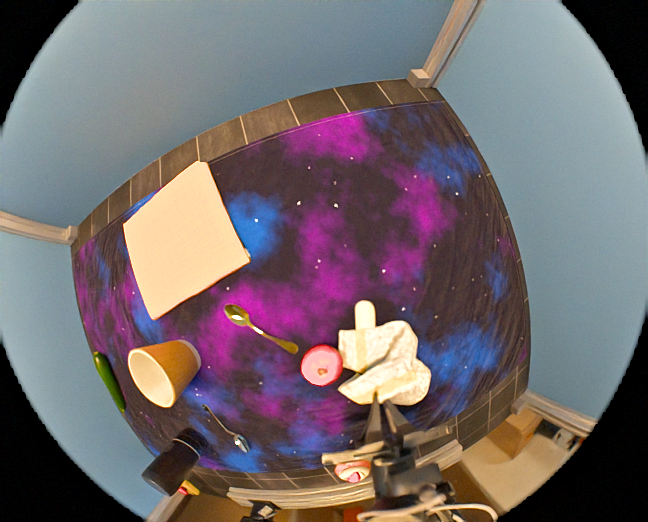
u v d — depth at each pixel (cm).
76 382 14.7
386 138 34.9
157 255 30.0
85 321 28.1
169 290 29.2
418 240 32.0
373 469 12.1
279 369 28.7
